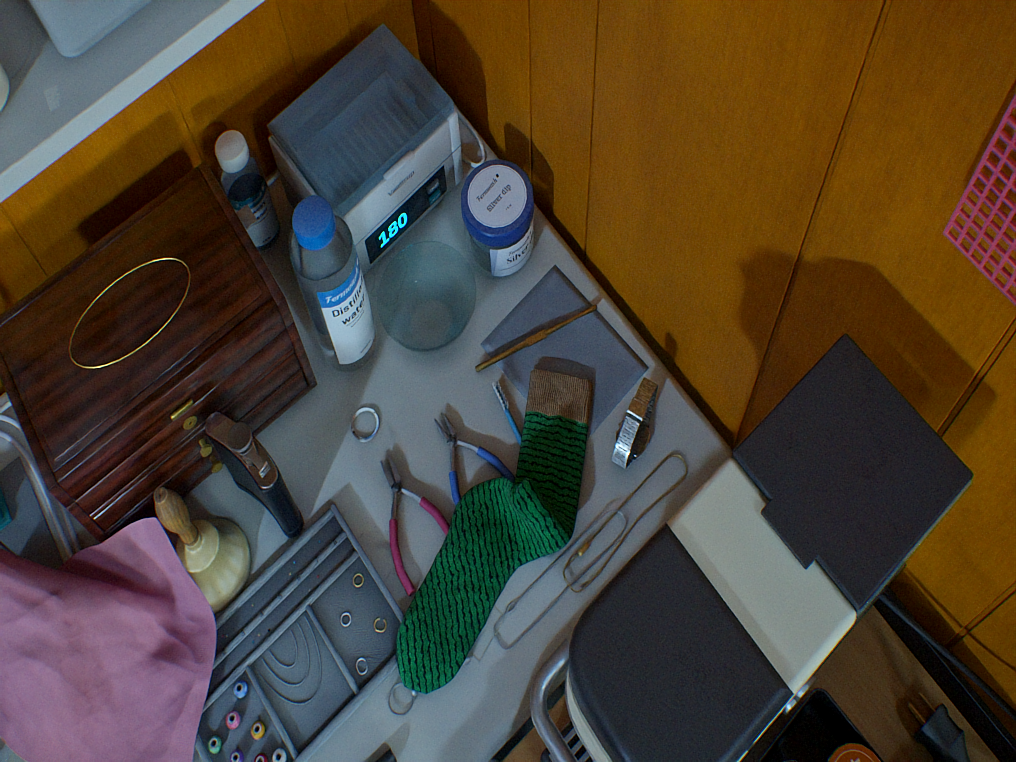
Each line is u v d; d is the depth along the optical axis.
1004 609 0.761
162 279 0.938
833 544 0.600
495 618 0.954
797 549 0.600
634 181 0.936
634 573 0.603
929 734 0.806
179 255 0.948
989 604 0.780
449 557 0.965
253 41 1.063
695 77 0.769
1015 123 0.486
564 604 0.955
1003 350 0.627
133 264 0.947
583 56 0.904
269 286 0.931
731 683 0.574
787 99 0.688
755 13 0.673
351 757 0.913
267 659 0.948
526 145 1.113
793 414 0.634
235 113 1.105
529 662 0.936
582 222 1.084
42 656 0.881
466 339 1.074
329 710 0.926
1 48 0.723
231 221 0.963
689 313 0.971
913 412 0.629
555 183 1.096
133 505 0.964
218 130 1.103
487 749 0.912
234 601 0.965
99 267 0.948
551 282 1.093
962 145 0.574
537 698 0.593
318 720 0.923
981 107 0.549
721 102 0.756
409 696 0.931
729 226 0.832
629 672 0.580
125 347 0.912
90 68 0.710
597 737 0.594
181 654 0.947
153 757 0.923
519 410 1.037
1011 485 0.683
